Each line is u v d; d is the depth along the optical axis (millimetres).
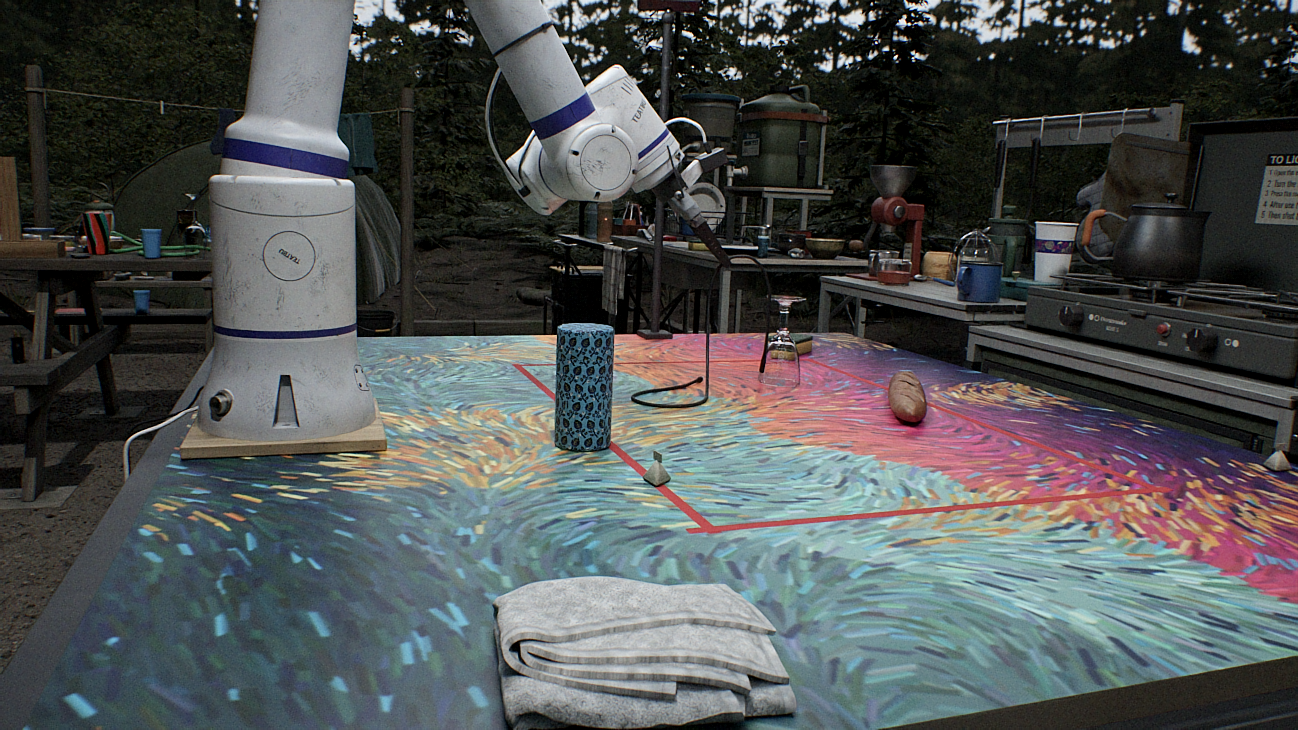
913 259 2452
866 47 7853
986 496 984
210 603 663
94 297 3758
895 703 568
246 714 527
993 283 1939
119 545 767
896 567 782
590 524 856
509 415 1255
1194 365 1500
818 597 717
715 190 4032
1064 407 1447
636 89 1388
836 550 815
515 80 1200
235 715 525
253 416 1026
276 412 1051
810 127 3441
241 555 751
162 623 630
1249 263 1792
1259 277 1771
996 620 688
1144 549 844
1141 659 634
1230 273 1830
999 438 1235
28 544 2628
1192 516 942
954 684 593
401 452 1061
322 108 1212
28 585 2367
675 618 599
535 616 587
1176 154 1882
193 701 537
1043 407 1441
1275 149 1751
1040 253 2093
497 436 1146
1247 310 1680
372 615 657
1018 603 719
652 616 600
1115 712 598
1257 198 1782
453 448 1086
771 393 1465
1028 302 1832
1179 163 1888
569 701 524
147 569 716
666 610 609
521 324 6735
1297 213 1704
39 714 516
